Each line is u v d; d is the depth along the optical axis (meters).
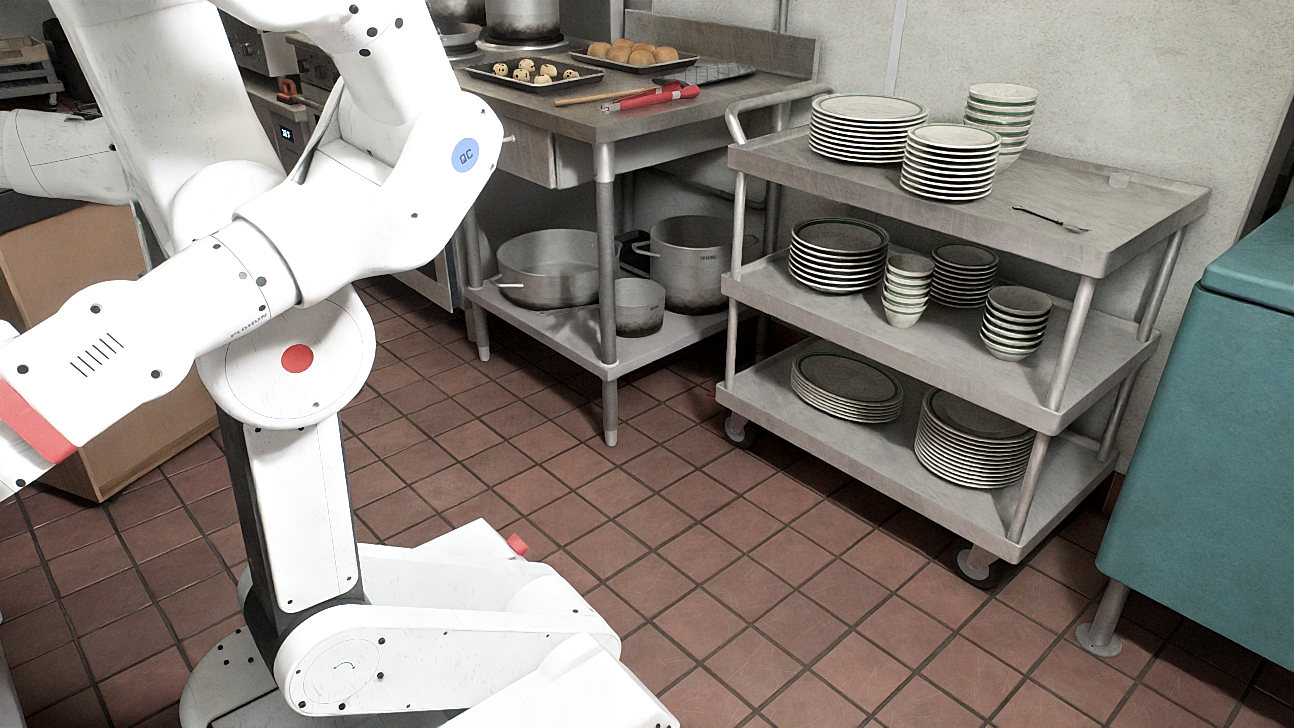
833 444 2.021
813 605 1.821
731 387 2.208
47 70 5.674
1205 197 1.623
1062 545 1.986
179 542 1.992
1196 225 1.722
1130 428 1.968
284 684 0.946
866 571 1.911
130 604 1.821
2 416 0.515
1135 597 1.842
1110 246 1.436
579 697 1.166
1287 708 1.595
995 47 1.902
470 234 2.517
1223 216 1.681
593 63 2.418
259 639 1.001
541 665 1.206
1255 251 1.351
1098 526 2.044
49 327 0.525
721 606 1.818
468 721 1.132
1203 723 1.566
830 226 2.085
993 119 1.709
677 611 1.805
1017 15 1.843
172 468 2.243
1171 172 1.724
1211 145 1.655
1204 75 1.625
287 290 0.637
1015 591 1.857
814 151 1.939
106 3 0.630
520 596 1.342
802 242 1.949
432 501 2.125
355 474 2.221
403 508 2.101
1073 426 2.072
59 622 1.777
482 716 1.139
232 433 0.867
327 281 0.658
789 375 2.303
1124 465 2.009
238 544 1.986
